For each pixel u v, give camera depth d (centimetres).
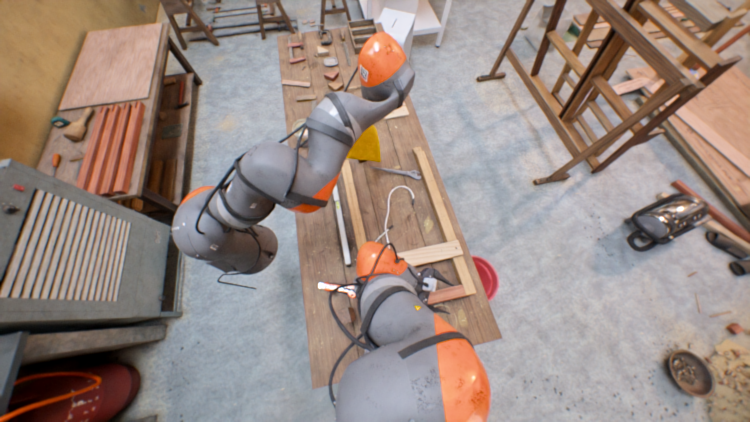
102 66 188.8
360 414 30.0
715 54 118.3
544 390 154.8
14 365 92.6
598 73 184.3
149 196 161.7
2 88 146.8
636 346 164.8
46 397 113.7
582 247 191.9
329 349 98.4
